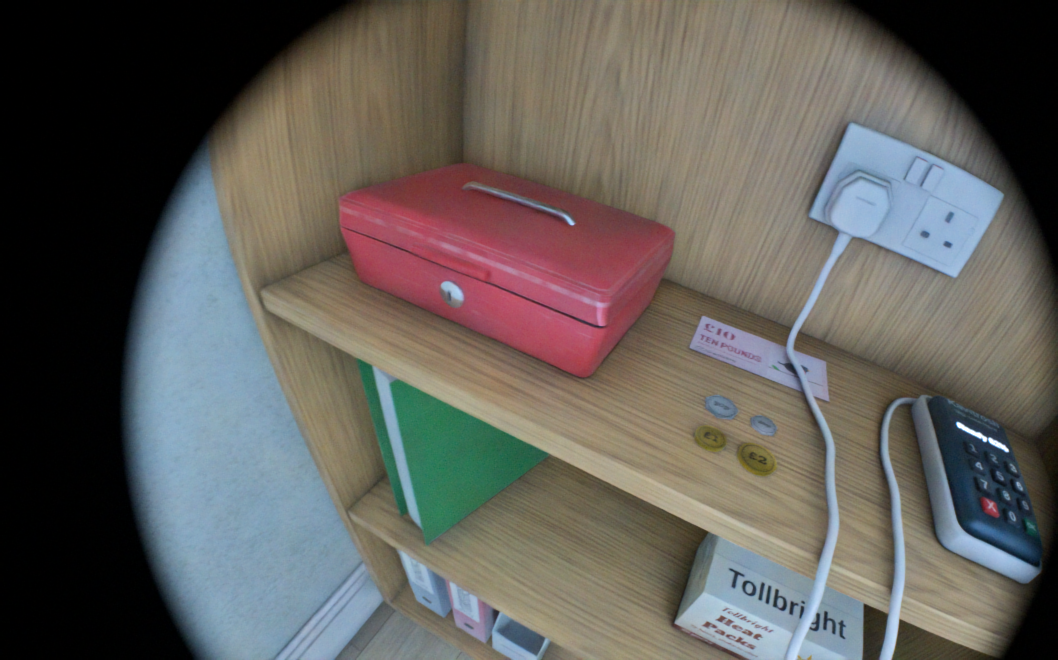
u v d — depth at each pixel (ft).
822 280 1.218
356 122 1.128
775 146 1.170
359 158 1.200
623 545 2.019
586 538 2.010
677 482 0.858
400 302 1.147
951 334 1.244
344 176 1.182
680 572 1.967
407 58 1.164
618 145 1.357
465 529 1.928
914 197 1.028
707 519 0.841
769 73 1.062
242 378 1.368
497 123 1.474
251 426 1.477
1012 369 1.203
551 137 1.429
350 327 1.029
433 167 1.502
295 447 1.729
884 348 1.371
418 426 1.359
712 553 1.662
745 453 0.944
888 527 0.867
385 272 1.098
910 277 1.210
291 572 1.980
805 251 1.309
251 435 1.491
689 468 0.892
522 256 0.902
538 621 1.690
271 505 1.711
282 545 1.857
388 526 1.862
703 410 1.042
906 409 1.230
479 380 0.973
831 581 0.796
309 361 1.364
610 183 1.446
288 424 1.647
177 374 1.128
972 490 0.860
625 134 1.327
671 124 1.253
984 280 1.111
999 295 1.110
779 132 1.144
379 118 1.192
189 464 1.270
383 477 2.047
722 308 1.475
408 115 1.285
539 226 1.023
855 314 1.352
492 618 2.473
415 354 0.999
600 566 1.919
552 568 1.870
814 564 0.788
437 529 1.822
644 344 1.212
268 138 0.913
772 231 1.318
